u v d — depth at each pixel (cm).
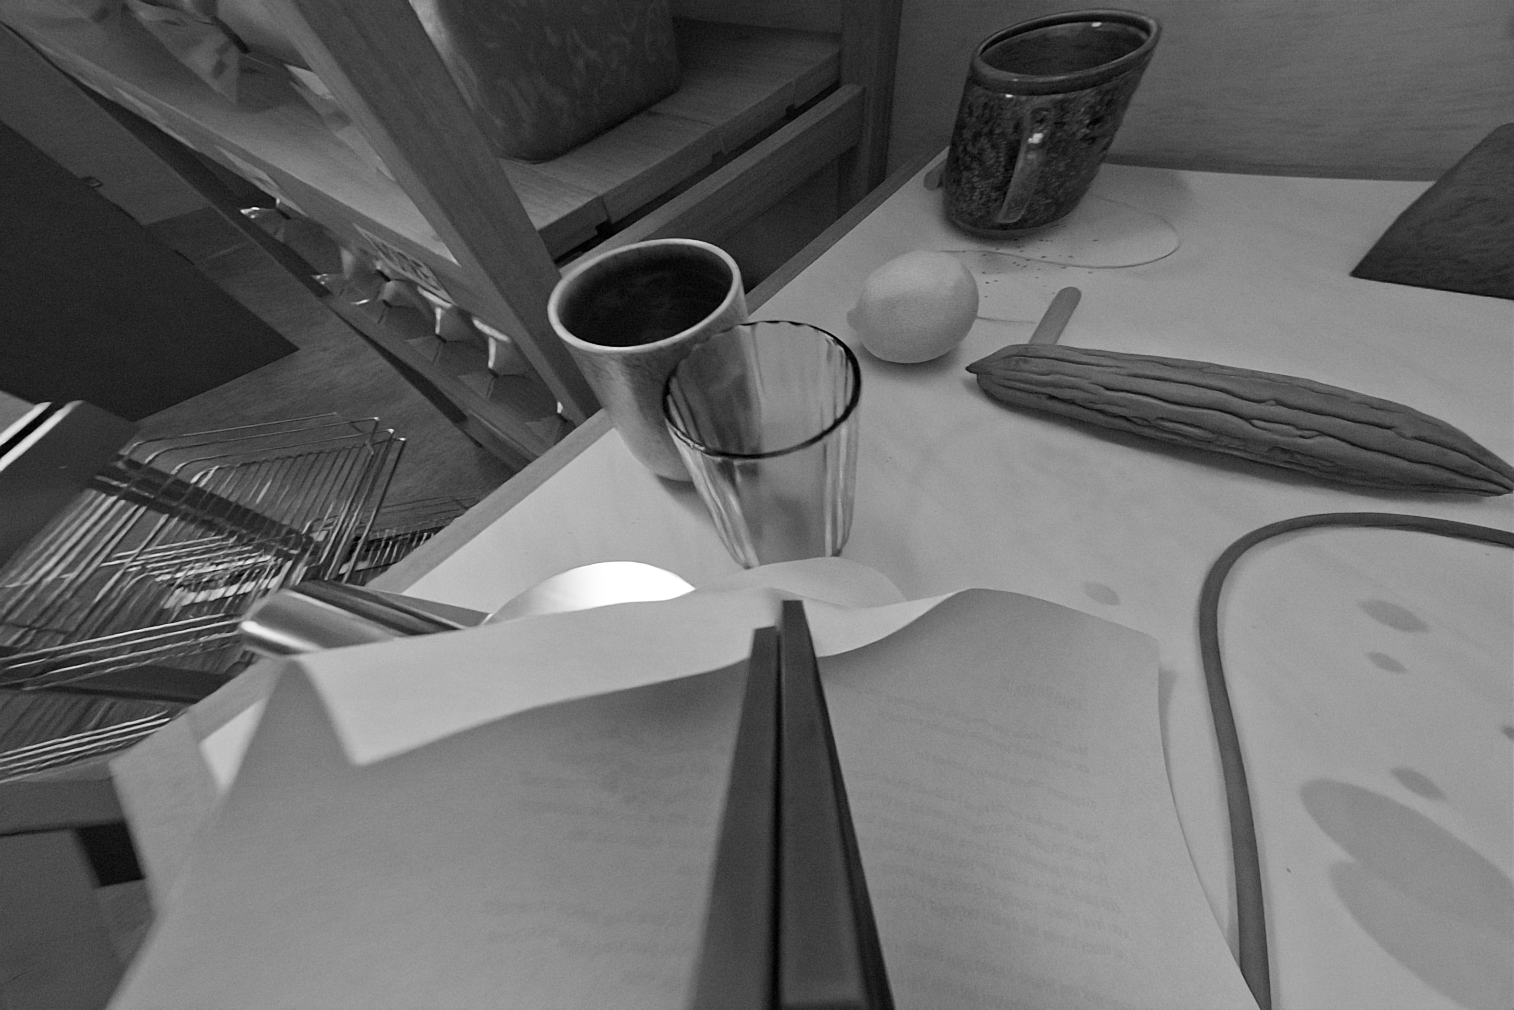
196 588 127.1
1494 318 25.5
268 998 8.9
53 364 153.8
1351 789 15.7
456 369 87.1
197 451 157.7
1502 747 16.2
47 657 77.6
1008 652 15.1
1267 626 18.4
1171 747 16.5
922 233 36.9
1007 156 29.9
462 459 145.0
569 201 32.6
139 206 252.3
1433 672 17.3
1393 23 31.0
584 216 32.6
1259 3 32.7
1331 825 15.3
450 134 22.7
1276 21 32.8
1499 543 19.5
